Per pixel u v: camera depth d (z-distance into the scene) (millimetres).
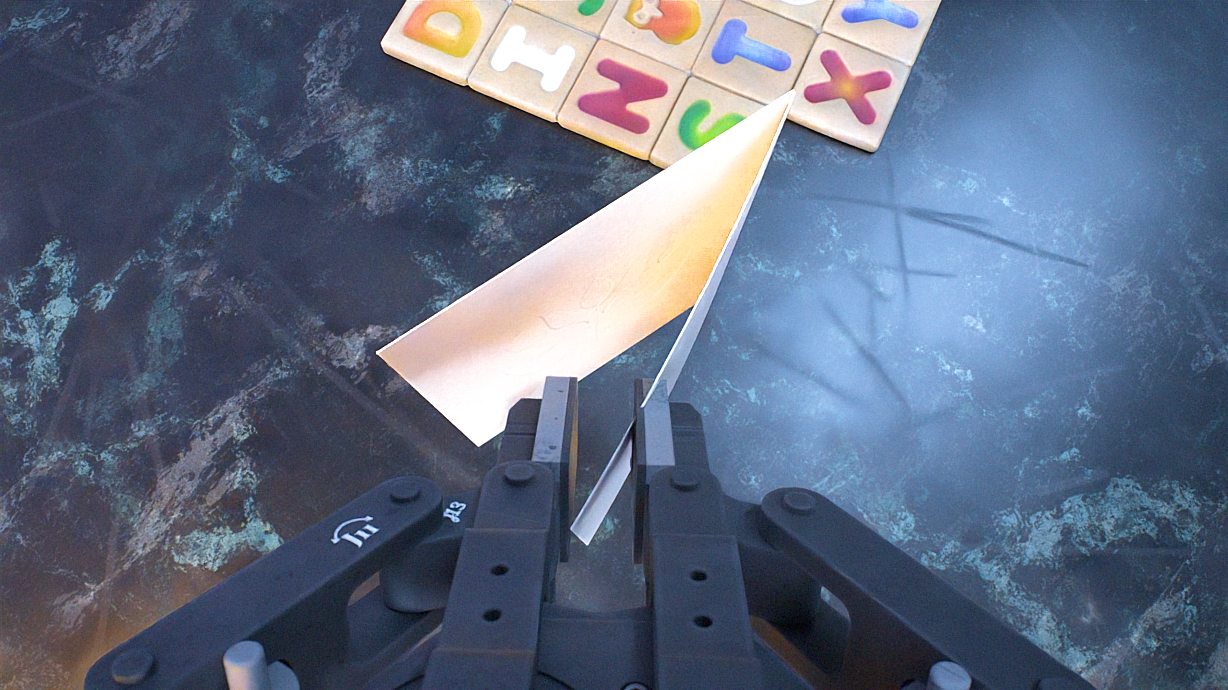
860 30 496
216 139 495
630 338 320
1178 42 500
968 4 508
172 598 433
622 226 205
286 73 505
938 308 463
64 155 495
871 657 129
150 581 435
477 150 490
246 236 480
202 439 453
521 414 182
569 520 168
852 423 449
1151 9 505
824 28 497
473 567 123
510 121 494
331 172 489
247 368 462
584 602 429
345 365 461
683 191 209
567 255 199
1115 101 491
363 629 146
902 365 456
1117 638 420
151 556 438
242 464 449
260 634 119
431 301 469
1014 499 437
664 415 175
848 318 462
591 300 245
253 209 484
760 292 467
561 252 195
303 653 127
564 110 486
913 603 125
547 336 249
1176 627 421
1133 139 485
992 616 123
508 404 294
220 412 456
